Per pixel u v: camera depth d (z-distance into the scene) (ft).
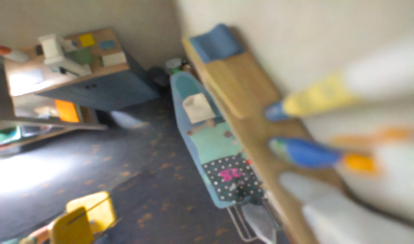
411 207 0.650
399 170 0.348
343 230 0.655
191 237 4.411
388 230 0.589
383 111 0.571
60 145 5.126
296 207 0.915
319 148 0.615
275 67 1.038
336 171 0.982
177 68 3.887
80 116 4.630
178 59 4.653
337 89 0.466
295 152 0.716
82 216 2.579
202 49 1.212
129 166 4.950
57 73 2.800
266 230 1.504
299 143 0.706
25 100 4.786
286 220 0.901
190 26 2.671
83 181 4.816
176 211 4.595
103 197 3.358
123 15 3.031
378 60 0.356
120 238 4.394
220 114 2.494
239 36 1.280
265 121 1.064
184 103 2.438
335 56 0.634
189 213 4.582
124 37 3.573
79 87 3.222
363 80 0.390
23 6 2.374
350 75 0.422
